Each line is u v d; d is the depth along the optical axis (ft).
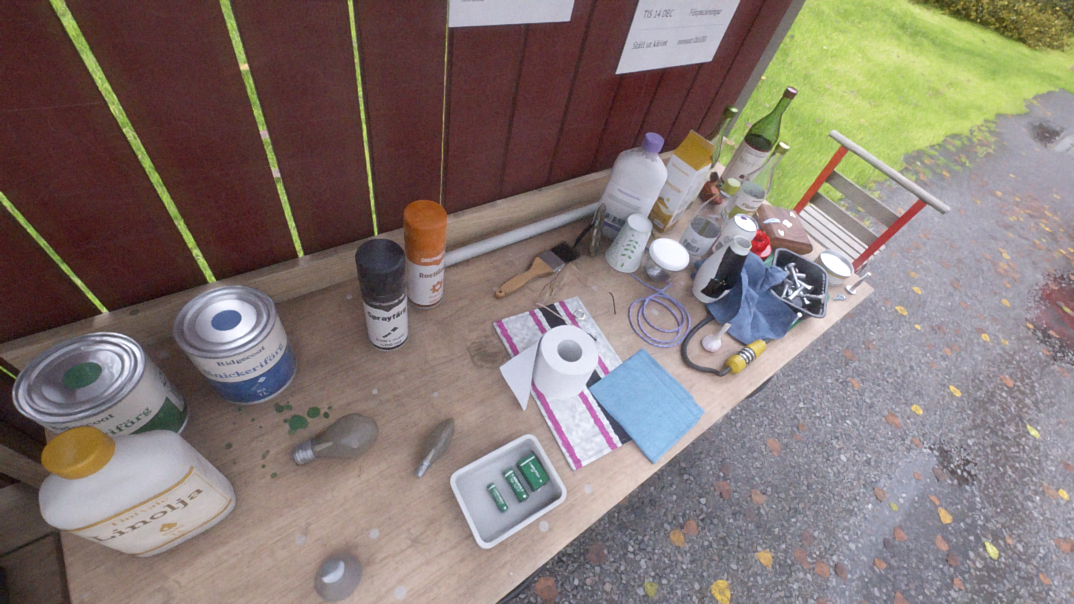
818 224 7.119
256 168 1.928
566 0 2.225
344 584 1.704
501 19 2.092
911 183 5.429
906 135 13.005
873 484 5.650
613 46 2.653
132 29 1.390
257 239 2.178
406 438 2.167
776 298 3.177
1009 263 9.890
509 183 2.991
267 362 1.964
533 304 2.845
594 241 3.018
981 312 8.503
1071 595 5.322
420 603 1.788
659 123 3.543
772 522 5.050
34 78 1.340
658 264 3.043
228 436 1.999
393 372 2.358
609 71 2.786
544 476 2.134
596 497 2.198
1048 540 5.722
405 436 2.172
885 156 11.665
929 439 6.305
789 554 4.872
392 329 2.283
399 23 1.848
